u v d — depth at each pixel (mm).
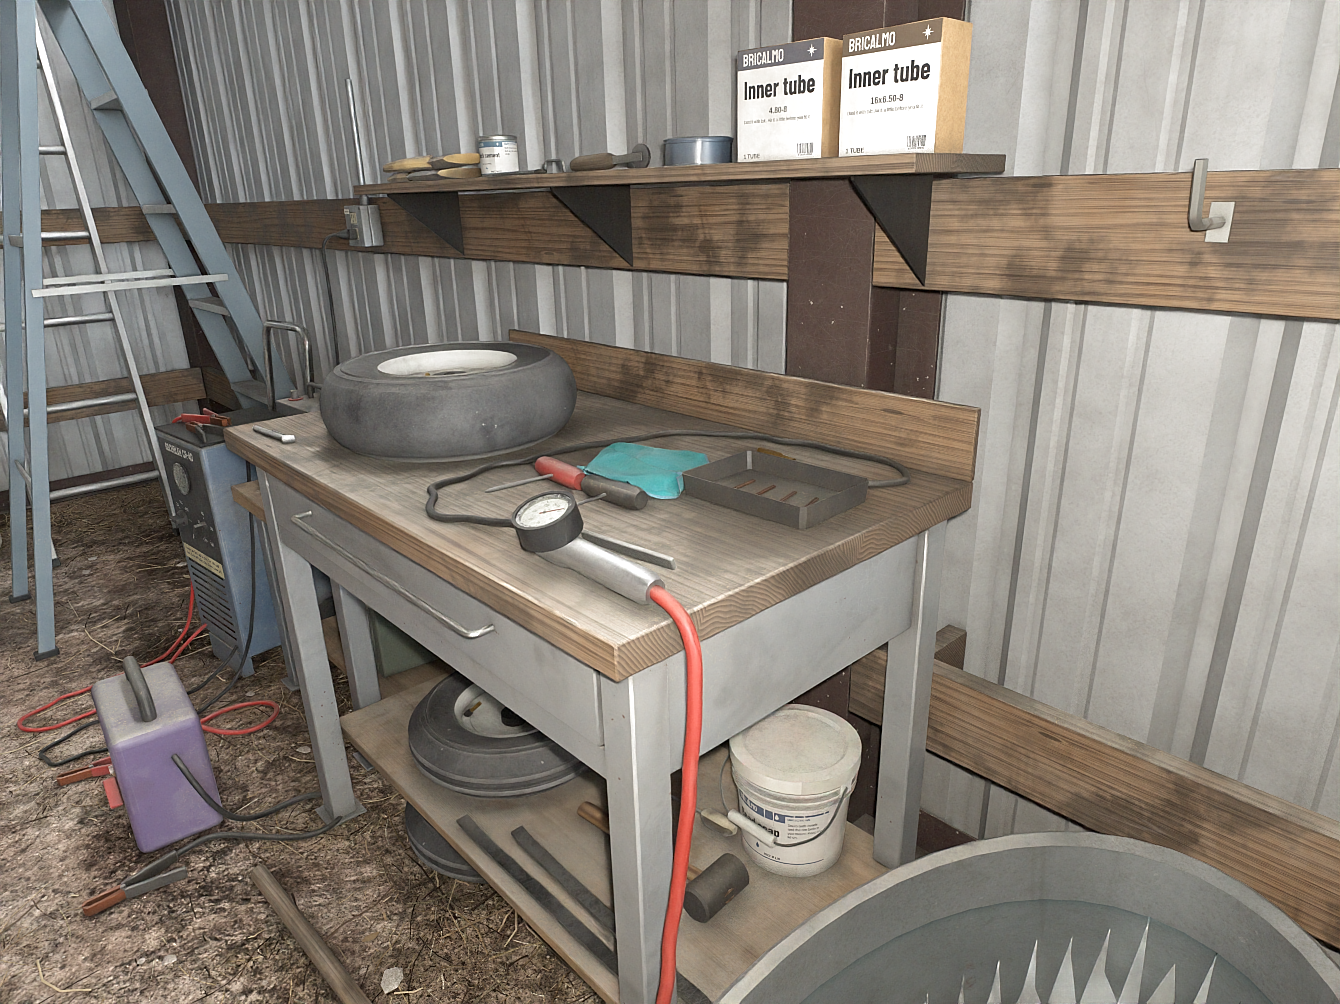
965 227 1085
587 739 914
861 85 1023
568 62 1850
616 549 892
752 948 1217
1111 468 1224
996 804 1516
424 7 2203
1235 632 1155
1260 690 1154
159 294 3883
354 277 2927
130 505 3706
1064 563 1310
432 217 1907
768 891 1316
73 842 1740
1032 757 1208
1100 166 1137
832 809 1303
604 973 1184
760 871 1355
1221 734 1202
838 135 1095
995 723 1239
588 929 1248
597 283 1967
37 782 1925
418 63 2287
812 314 1296
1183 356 1118
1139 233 940
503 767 1486
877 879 991
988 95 1216
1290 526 1081
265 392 2904
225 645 2360
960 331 1340
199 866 1669
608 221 1502
